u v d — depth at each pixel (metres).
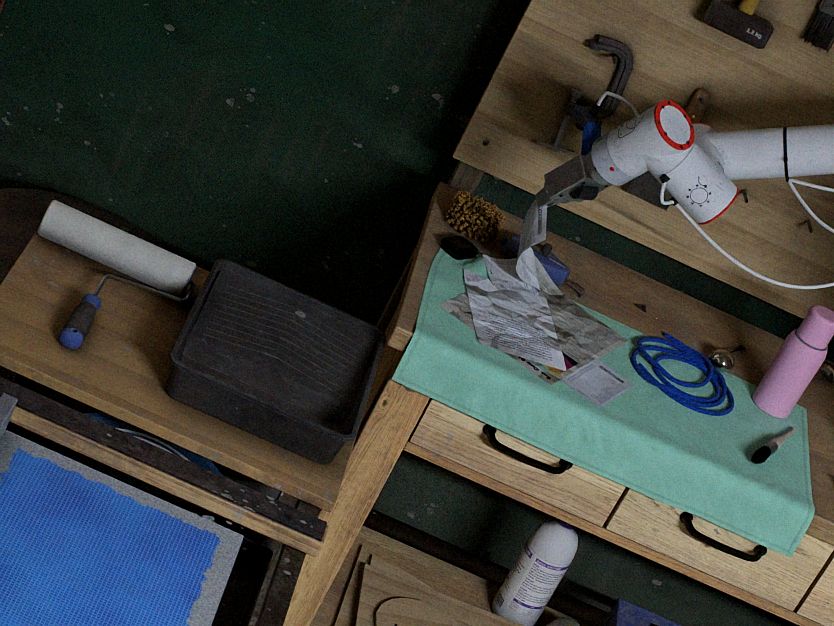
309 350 3.258
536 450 3.388
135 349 3.139
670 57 3.606
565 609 4.251
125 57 3.866
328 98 3.859
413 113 3.850
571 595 4.252
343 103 3.860
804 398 3.652
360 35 3.799
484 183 3.893
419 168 3.894
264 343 3.229
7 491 2.674
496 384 3.287
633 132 3.234
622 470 3.323
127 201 3.993
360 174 3.915
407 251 3.969
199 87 3.877
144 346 3.156
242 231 3.994
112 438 2.913
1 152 3.978
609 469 3.325
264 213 3.973
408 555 4.023
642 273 3.935
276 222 3.979
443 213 3.660
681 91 3.630
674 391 3.443
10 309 3.089
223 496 2.912
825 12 3.516
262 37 3.822
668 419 3.387
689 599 4.225
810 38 3.537
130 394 3.040
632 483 3.331
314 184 3.936
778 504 3.324
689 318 3.721
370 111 3.859
